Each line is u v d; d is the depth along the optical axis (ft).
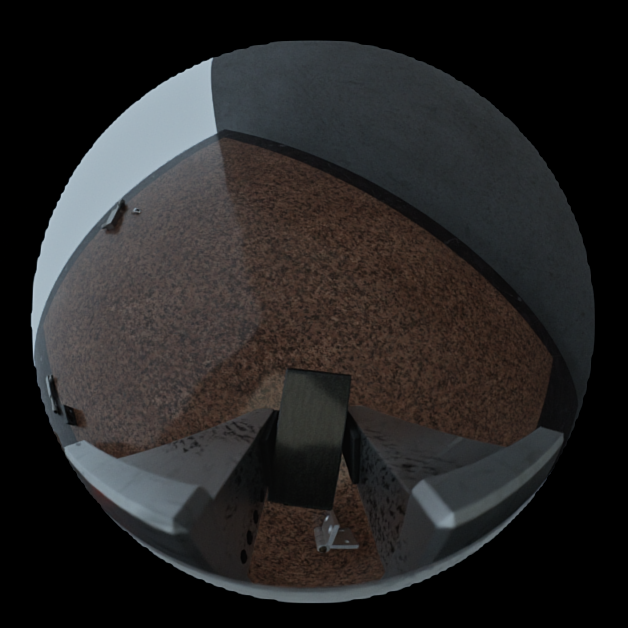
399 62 0.846
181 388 1.234
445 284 1.591
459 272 1.646
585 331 1.180
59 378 1.091
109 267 1.502
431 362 1.376
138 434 1.093
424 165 1.821
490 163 1.285
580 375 1.427
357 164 2.330
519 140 0.764
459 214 1.976
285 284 1.506
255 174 1.917
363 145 2.063
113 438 1.044
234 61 1.394
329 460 0.212
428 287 1.568
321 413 0.230
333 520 0.868
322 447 0.217
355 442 0.206
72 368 1.159
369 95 1.464
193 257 1.552
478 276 1.654
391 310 1.485
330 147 2.332
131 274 1.484
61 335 1.236
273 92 1.916
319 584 0.762
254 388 1.271
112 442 1.031
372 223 1.746
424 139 1.577
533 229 1.377
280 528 0.973
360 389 1.301
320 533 0.896
